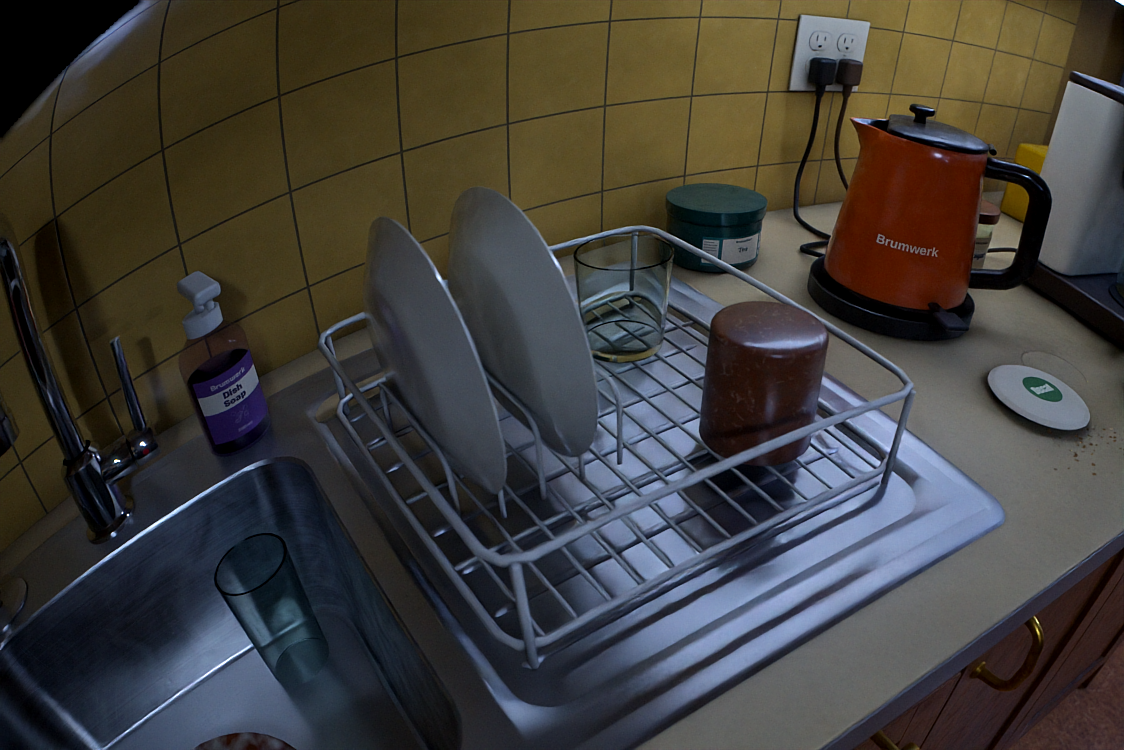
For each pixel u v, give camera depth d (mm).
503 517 470
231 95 312
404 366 376
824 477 545
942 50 689
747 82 622
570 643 447
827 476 546
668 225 671
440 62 421
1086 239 685
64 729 496
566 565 478
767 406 471
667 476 529
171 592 518
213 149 348
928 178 528
